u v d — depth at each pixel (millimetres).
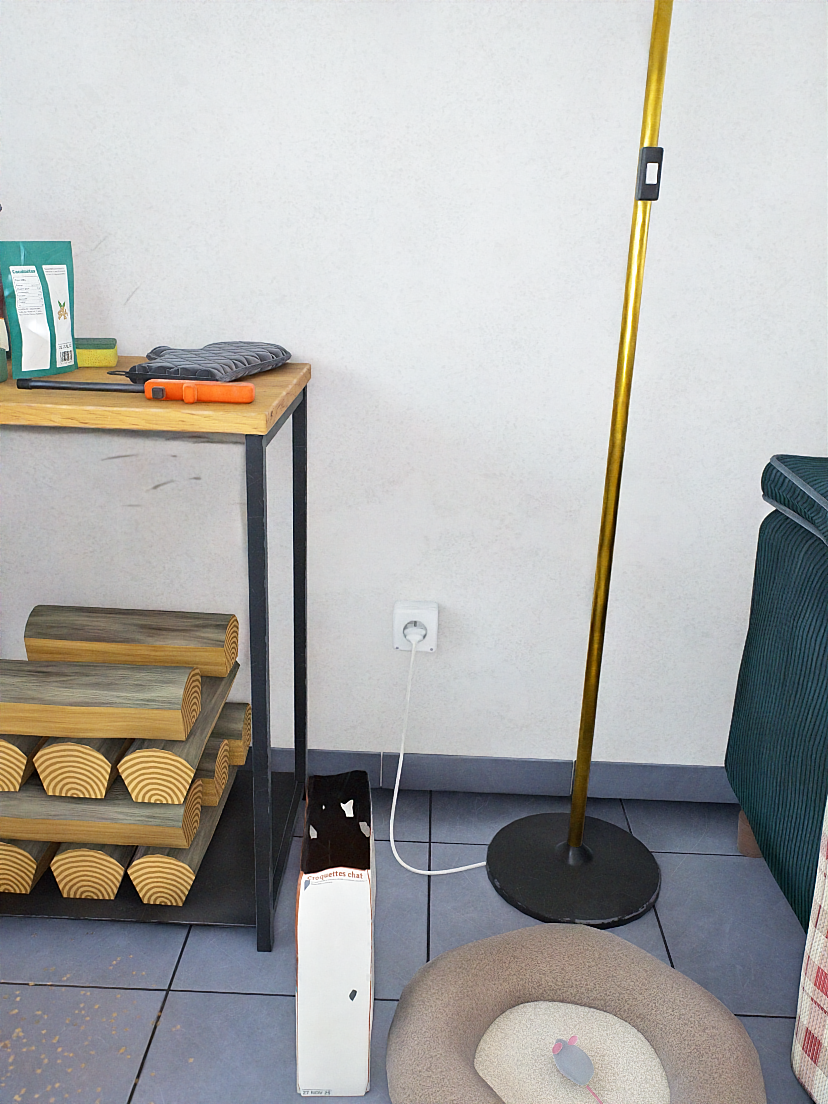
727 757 1520
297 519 1482
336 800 1188
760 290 1412
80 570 1575
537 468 1506
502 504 1526
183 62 1327
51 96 1344
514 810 1644
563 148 1354
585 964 1176
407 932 1354
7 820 1289
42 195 1387
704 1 1292
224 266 1415
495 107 1339
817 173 1359
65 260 1242
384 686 1634
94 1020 1187
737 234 1387
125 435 1500
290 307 1432
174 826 1277
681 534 1537
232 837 1478
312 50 1320
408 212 1386
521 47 1314
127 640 1426
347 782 1180
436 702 1642
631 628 1591
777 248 1393
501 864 1477
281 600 1586
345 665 1623
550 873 1448
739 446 1488
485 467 1507
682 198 1373
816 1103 1068
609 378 1458
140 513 1541
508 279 1414
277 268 1414
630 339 1222
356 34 1312
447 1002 1101
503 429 1486
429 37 1312
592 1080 1080
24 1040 1153
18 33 1319
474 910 1402
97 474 1522
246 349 1344
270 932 1296
